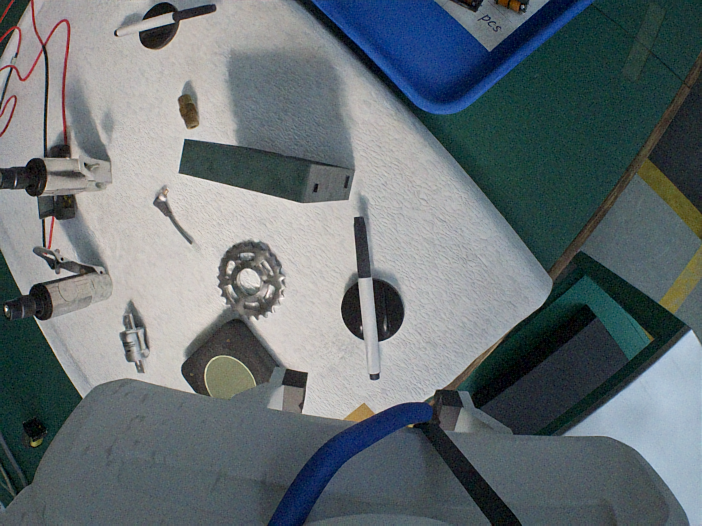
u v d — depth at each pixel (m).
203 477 0.108
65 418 0.597
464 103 0.333
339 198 0.342
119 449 0.107
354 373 0.391
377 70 0.378
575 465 0.126
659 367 0.369
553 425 0.443
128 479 0.100
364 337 0.361
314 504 0.106
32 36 0.472
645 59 0.303
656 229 0.949
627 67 0.311
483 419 0.167
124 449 0.108
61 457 0.096
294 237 0.389
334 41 0.357
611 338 0.734
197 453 0.114
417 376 0.374
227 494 0.104
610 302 0.817
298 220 0.386
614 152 0.327
